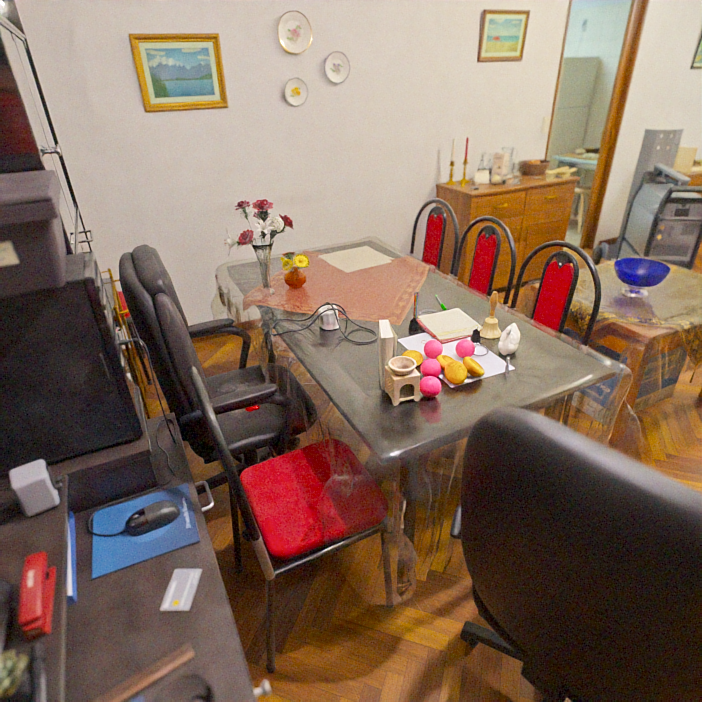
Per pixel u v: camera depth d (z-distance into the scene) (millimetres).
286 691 1432
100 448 1134
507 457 785
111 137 2617
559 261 1969
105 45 2436
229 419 1791
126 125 2623
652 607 672
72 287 941
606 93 5058
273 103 2900
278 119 2953
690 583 618
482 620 1597
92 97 2505
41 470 949
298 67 2874
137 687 790
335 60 2938
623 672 784
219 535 1929
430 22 3100
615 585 699
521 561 852
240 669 813
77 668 823
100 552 1021
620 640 749
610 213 4659
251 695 778
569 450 701
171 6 2483
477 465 875
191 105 2702
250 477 1529
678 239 3333
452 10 3128
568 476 697
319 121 3066
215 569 980
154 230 2920
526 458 751
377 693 1419
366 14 2911
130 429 1129
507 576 916
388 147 3350
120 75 2516
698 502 609
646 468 655
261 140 2963
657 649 707
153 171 2778
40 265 862
